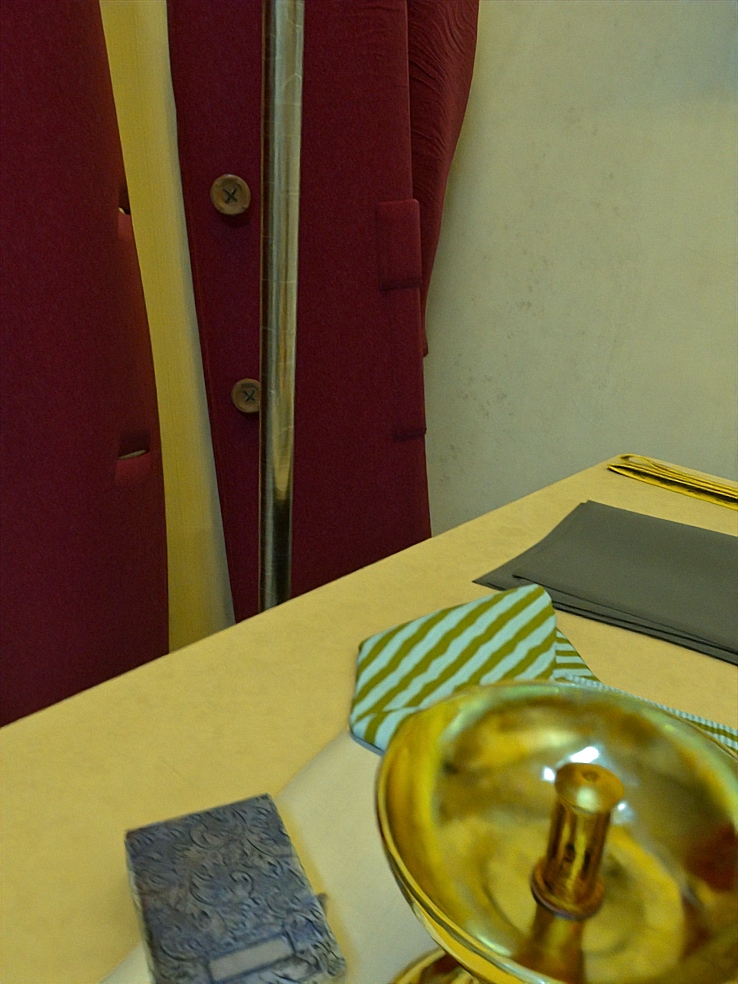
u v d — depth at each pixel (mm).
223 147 503
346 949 210
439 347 792
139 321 448
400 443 577
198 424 601
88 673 477
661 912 147
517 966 114
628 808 168
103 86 394
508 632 344
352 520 602
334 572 620
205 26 475
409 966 199
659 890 152
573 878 144
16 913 216
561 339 698
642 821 165
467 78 624
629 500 526
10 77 358
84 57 378
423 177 607
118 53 496
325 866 235
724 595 398
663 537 444
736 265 586
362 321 545
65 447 425
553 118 654
